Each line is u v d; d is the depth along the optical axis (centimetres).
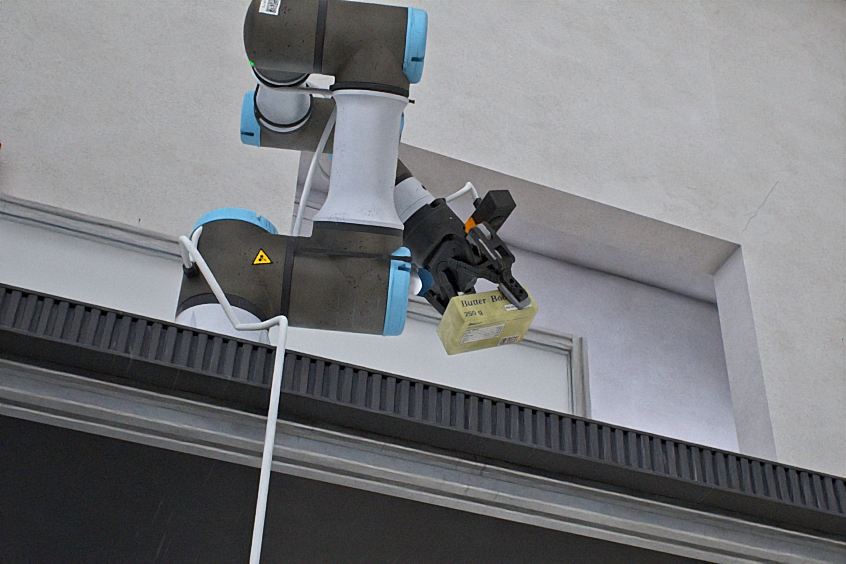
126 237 214.2
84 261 212.1
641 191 295.5
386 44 125.4
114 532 127.5
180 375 104.3
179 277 216.6
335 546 128.2
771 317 285.7
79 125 245.7
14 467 118.8
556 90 306.4
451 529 124.9
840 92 352.2
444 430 109.2
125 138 247.9
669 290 493.6
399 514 123.0
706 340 485.0
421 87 289.0
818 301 295.1
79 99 249.6
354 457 109.1
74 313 103.7
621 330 471.6
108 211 235.9
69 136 243.1
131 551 130.4
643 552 127.1
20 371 104.5
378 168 126.0
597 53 321.6
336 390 107.7
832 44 366.0
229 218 126.6
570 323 464.2
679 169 305.6
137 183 242.3
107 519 125.6
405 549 128.2
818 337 287.5
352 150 125.9
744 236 299.4
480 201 157.7
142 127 251.2
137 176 243.3
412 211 152.0
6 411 104.5
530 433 111.8
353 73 125.7
